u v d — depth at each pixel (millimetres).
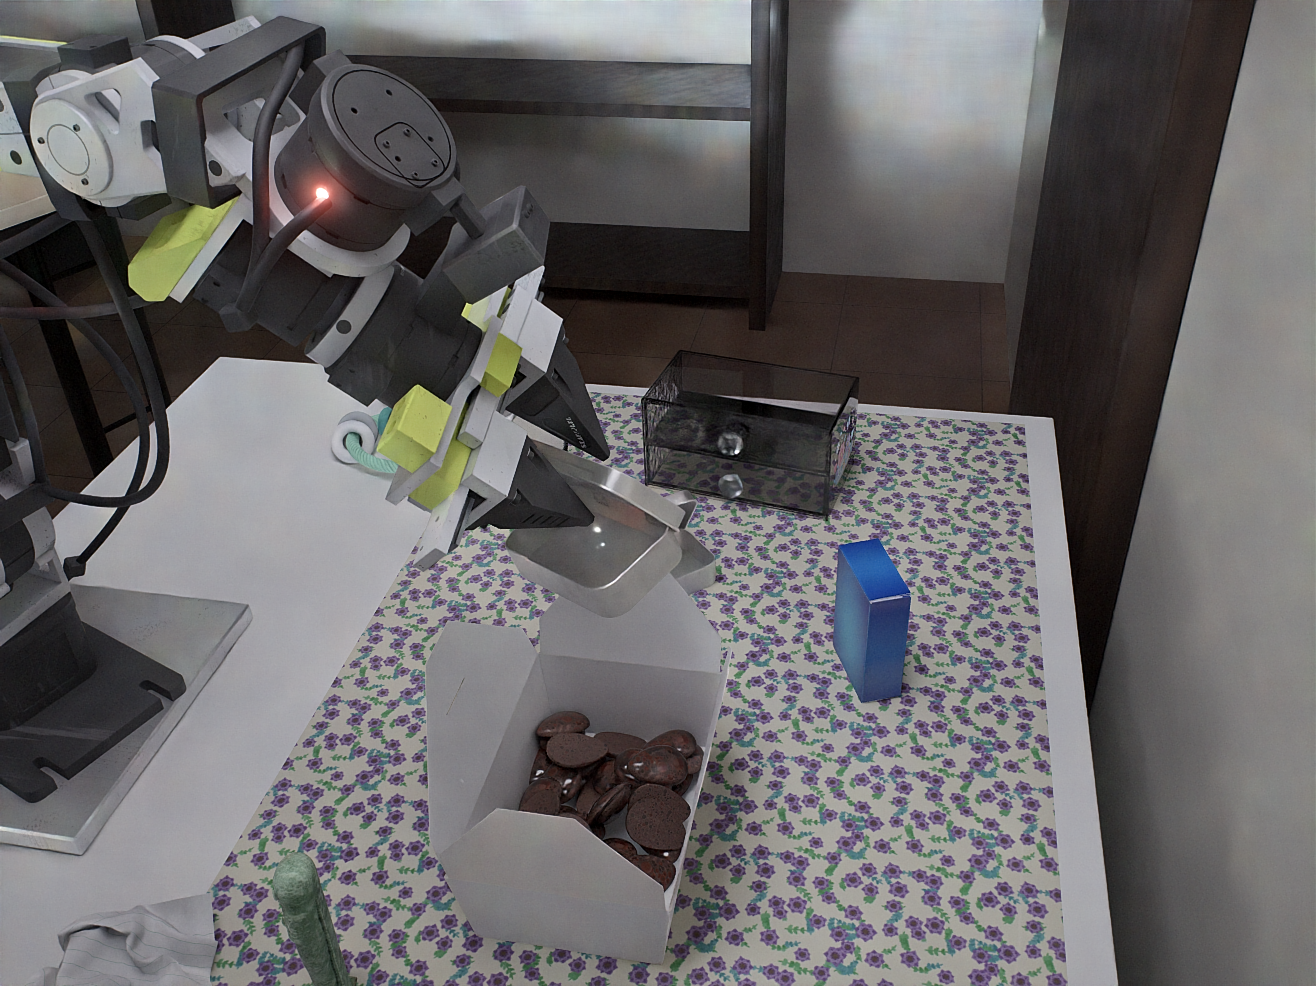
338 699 893
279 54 516
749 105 2631
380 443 544
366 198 491
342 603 985
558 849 634
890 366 2741
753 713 867
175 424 1226
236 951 721
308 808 809
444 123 518
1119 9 1278
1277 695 728
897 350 2801
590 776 817
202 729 874
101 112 507
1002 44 2754
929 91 2844
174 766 845
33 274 1739
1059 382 1493
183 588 1008
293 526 1075
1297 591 709
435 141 509
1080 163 1478
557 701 849
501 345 589
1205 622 902
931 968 697
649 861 745
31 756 822
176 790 827
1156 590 1071
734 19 2840
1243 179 905
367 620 967
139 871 773
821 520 1055
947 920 723
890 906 732
